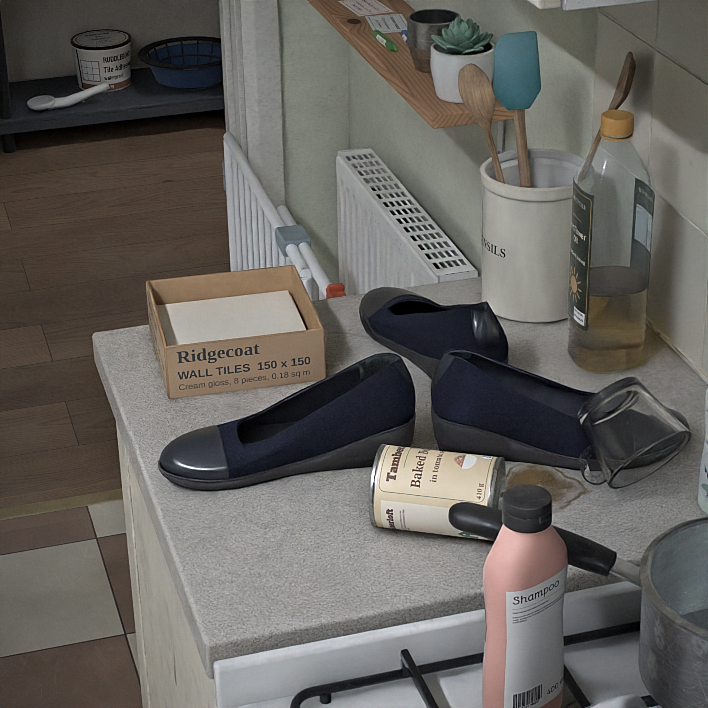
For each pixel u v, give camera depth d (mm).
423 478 1531
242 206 2953
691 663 1300
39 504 3302
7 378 3757
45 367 3799
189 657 1702
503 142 2317
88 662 2875
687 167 1787
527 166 1963
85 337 3924
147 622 2017
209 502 1624
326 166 3088
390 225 2579
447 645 1456
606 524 1580
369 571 1521
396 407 1648
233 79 3007
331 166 3091
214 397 1803
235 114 3035
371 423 1647
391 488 1534
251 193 2833
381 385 1641
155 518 1630
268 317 1890
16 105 5014
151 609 1958
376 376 1643
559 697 1392
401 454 1550
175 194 4663
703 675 1297
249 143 3016
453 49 2199
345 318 1960
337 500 1624
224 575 1519
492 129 2358
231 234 3085
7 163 4886
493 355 1755
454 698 1425
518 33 1942
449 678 1448
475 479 1523
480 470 1527
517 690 1352
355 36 2490
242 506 1617
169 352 1777
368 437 1654
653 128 1851
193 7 5294
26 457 3462
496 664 1346
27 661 2880
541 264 1906
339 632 1468
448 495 1523
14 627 2964
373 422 1647
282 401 1687
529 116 2218
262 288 1949
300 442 1636
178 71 5045
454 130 2513
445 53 2249
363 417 1641
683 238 1821
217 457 1632
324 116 3045
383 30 2511
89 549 3169
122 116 4997
